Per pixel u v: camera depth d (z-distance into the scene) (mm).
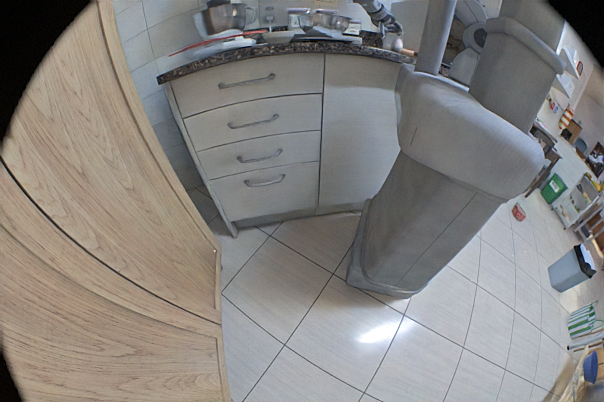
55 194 93
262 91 463
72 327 109
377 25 325
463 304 889
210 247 756
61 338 82
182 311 444
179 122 452
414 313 873
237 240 1060
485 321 827
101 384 122
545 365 591
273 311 867
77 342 109
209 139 548
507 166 200
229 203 834
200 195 1253
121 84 176
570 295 843
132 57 364
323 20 324
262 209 925
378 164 829
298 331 825
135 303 269
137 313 273
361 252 790
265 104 504
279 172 763
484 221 336
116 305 220
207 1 225
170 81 326
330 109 567
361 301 906
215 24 301
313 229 1114
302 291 924
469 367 703
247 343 781
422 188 361
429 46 199
